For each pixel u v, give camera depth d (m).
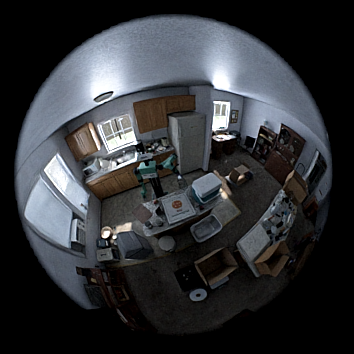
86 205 1.745
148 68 0.447
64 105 0.303
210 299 0.693
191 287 0.809
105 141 2.197
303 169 1.222
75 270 0.436
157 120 2.115
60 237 0.587
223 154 3.679
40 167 0.490
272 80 0.200
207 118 2.031
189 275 1.113
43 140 0.497
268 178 2.509
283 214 0.940
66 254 0.496
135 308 0.471
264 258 0.551
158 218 1.128
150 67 0.433
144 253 1.342
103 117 1.742
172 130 2.295
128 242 1.096
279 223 0.850
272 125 2.105
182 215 1.191
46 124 0.253
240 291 0.619
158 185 1.957
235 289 0.711
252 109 2.626
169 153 2.526
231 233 1.666
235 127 3.610
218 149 3.158
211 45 0.131
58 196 0.891
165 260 1.457
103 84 0.449
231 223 1.825
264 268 0.445
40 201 0.411
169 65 0.444
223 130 3.462
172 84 1.505
